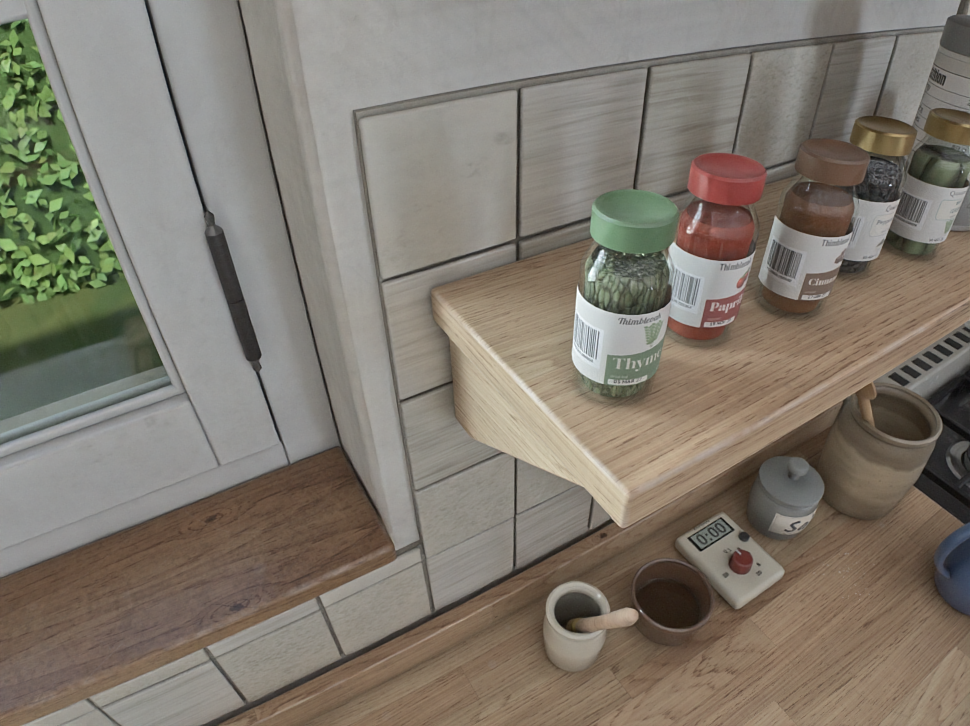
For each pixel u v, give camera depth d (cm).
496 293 39.2
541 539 67.1
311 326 50.9
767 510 73.4
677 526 78.1
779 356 33.8
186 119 36.9
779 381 32.1
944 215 39.2
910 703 58.8
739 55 42.7
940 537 74.6
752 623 67.3
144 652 42.4
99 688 41.3
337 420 56.4
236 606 45.5
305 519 52.0
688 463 28.0
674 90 41.5
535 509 62.8
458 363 43.2
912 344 35.9
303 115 31.3
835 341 34.7
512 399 34.1
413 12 30.9
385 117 32.4
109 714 47.0
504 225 40.5
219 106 37.5
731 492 82.1
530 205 40.7
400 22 30.9
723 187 28.6
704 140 45.7
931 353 95.4
